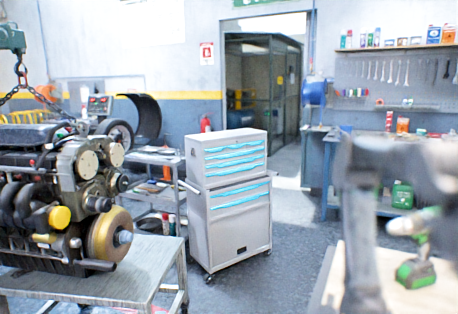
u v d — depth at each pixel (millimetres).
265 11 3669
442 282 868
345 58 3385
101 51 4963
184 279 1784
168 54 4408
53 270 1416
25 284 1353
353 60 3354
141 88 4765
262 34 5708
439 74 3035
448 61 2952
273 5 3612
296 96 7990
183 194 2795
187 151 2253
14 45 1222
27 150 1298
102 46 4929
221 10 3909
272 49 5579
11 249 1406
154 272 1435
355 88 3409
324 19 3403
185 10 4133
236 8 3812
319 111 3654
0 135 1339
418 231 793
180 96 4478
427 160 357
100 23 4842
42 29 5474
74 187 1170
